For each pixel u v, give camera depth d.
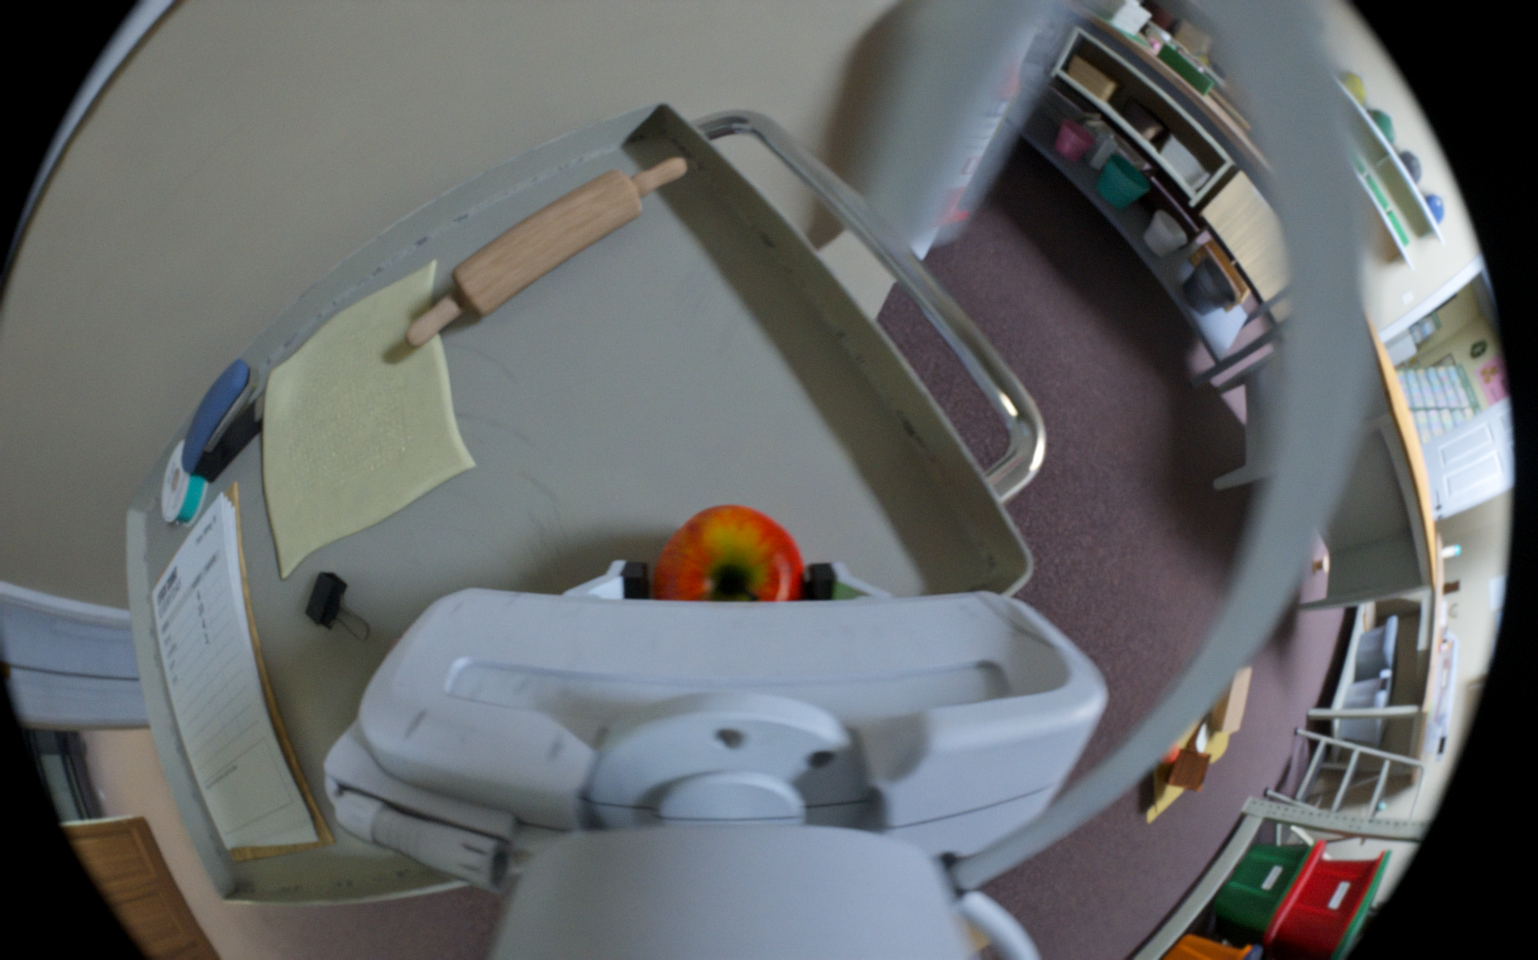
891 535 0.236
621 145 0.321
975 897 0.053
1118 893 0.733
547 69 0.252
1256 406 1.007
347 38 0.124
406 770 0.065
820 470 0.244
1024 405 0.229
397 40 0.154
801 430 0.251
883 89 0.429
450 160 0.277
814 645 0.112
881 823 0.072
